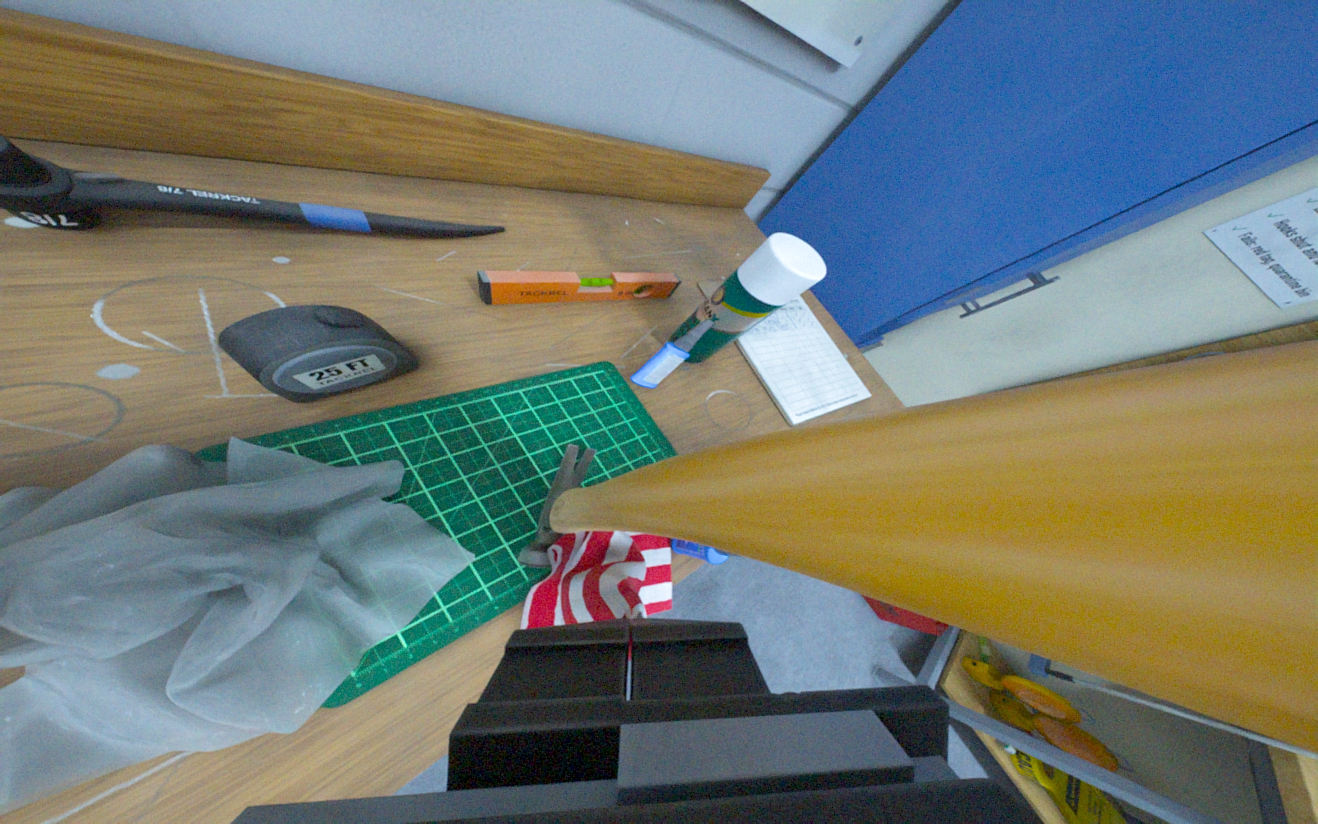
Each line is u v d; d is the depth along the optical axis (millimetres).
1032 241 440
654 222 495
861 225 573
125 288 215
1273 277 642
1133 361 808
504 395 287
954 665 1290
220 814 153
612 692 56
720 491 53
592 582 182
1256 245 640
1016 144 413
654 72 353
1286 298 643
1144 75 335
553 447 287
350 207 302
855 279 620
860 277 612
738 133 475
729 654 66
